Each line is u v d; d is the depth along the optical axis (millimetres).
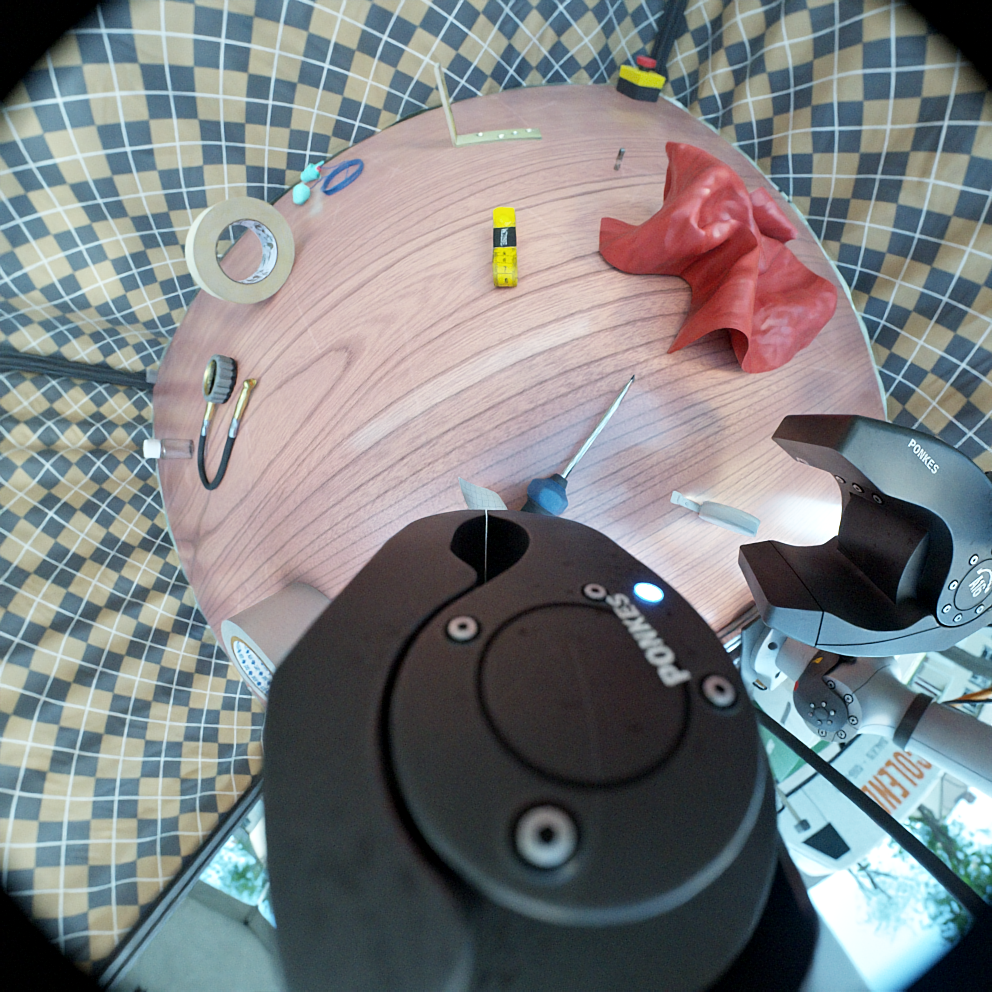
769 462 157
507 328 165
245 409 194
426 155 132
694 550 174
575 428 171
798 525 159
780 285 109
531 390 170
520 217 146
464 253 157
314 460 192
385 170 138
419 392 177
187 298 172
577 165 126
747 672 158
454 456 181
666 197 105
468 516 82
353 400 181
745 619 169
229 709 218
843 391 127
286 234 125
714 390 156
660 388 161
